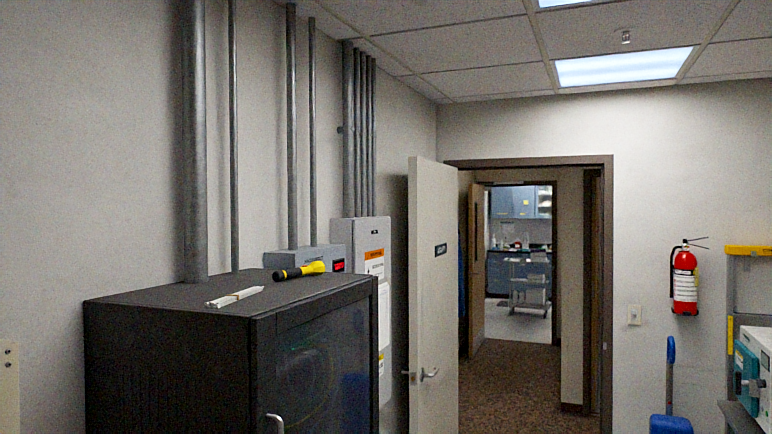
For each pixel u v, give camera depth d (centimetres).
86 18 100.9
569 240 426.3
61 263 96.3
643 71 246.1
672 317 277.9
